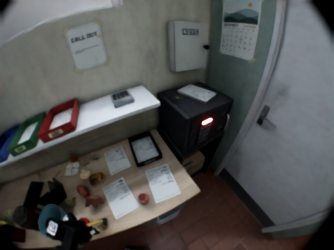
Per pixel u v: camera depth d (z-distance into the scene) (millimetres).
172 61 652
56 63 403
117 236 819
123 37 494
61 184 580
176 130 691
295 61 320
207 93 696
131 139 858
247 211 882
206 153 1163
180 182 610
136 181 629
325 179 237
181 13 525
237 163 939
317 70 233
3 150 262
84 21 362
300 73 319
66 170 656
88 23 374
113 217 464
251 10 364
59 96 495
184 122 569
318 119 284
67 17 312
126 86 663
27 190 489
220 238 739
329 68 175
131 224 441
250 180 821
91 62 489
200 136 687
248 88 617
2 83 268
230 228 794
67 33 353
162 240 799
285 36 309
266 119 543
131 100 523
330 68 170
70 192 548
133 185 609
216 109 618
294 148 436
